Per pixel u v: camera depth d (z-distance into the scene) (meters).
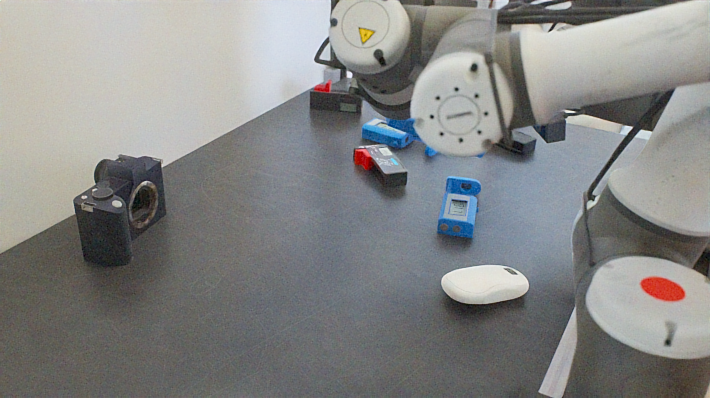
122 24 0.967
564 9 0.477
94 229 0.842
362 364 0.724
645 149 0.541
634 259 0.493
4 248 0.888
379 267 0.884
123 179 0.892
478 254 0.919
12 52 0.827
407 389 0.694
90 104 0.953
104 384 0.686
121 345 0.737
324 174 1.113
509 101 0.415
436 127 0.428
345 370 0.715
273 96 1.356
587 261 0.547
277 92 1.365
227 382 0.694
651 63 0.400
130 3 0.971
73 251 0.893
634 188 0.536
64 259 0.876
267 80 1.323
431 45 0.527
